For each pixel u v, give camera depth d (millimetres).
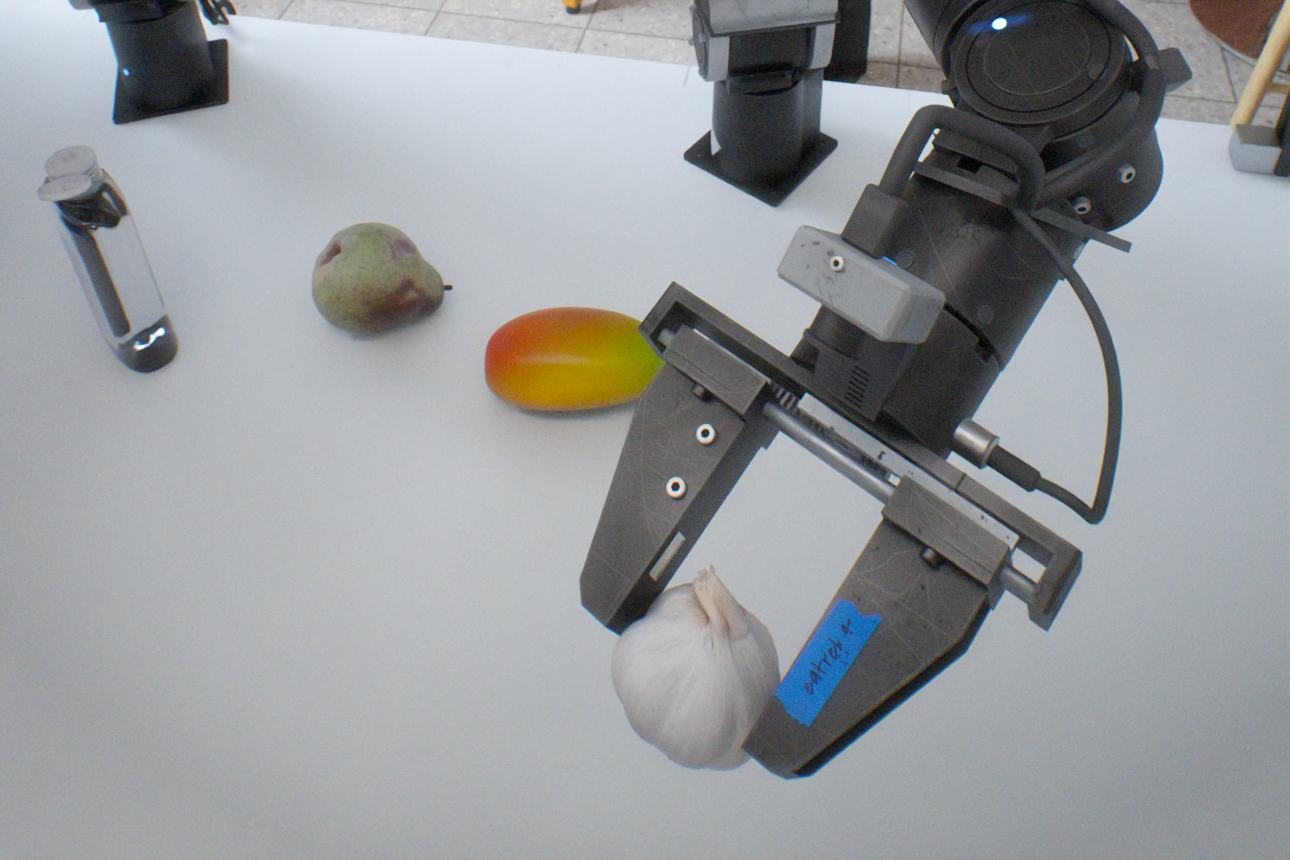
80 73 1051
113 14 957
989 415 773
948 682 640
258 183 942
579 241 893
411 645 655
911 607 341
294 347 815
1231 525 712
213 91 1025
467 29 2370
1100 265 875
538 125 997
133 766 606
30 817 588
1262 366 804
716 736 338
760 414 389
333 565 691
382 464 744
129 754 611
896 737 618
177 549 699
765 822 587
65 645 655
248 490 729
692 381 394
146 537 705
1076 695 635
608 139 984
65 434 760
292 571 688
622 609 362
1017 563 693
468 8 2426
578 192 935
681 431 385
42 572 688
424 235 898
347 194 932
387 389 788
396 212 917
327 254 812
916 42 2339
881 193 340
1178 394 786
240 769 605
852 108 1015
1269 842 580
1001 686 638
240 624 664
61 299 848
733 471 390
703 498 379
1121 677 642
